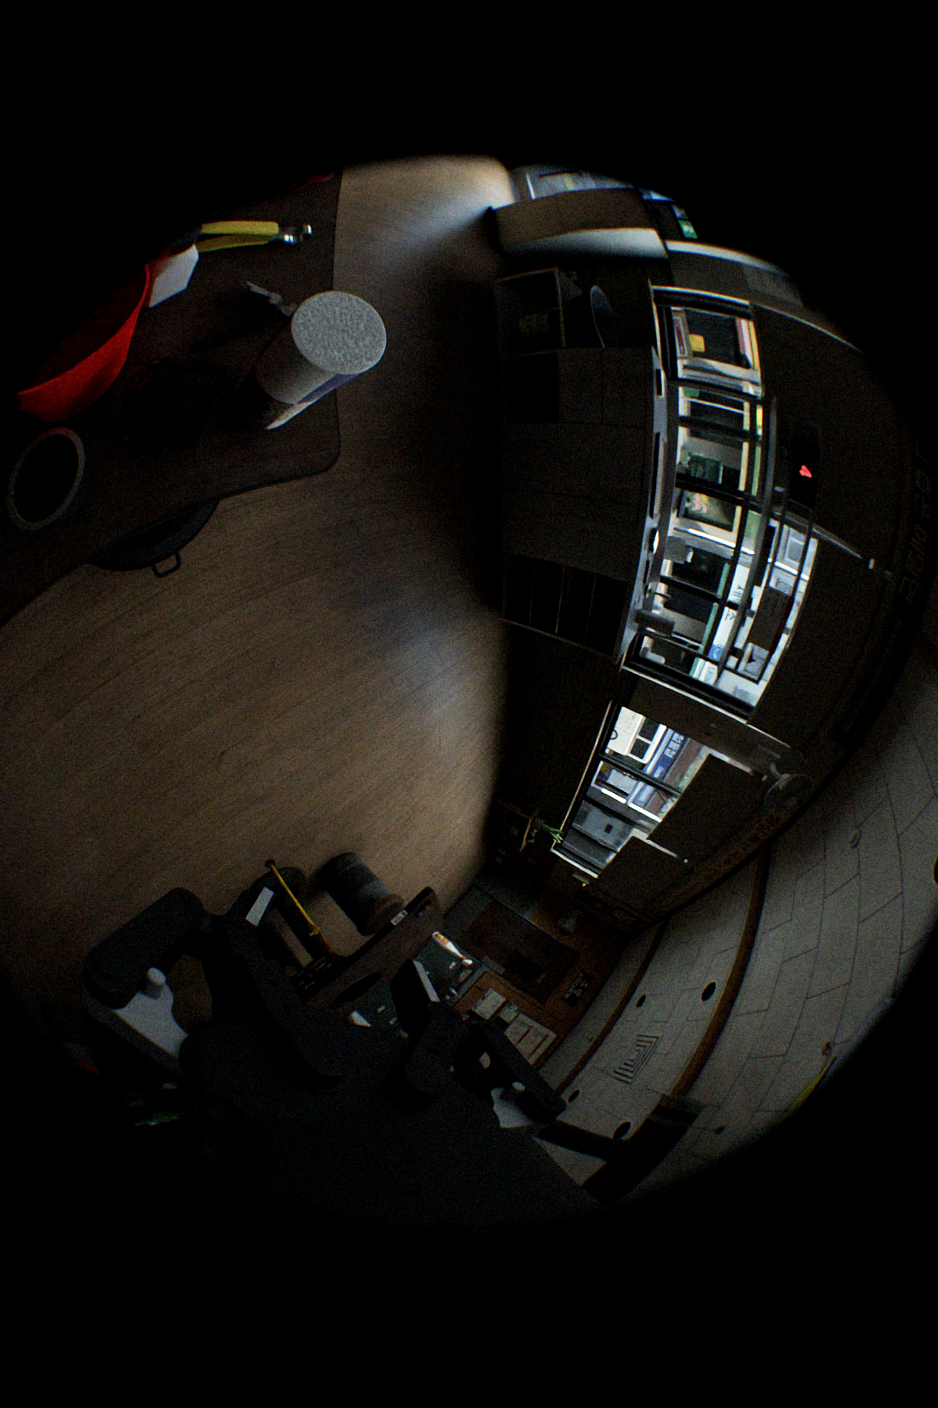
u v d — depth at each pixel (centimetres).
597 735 240.9
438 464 119.2
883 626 55.4
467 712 224.6
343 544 105.3
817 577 83.0
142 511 16.3
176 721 79.4
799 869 102.7
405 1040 264.5
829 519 62.9
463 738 235.3
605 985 297.1
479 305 79.0
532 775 335.7
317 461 27.6
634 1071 96.2
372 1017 253.4
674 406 89.8
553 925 396.4
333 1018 5.8
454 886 392.1
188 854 93.0
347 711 139.7
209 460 19.0
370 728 155.6
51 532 9.0
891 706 56.1
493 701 249.8
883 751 57.7
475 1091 5.5
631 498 104.0
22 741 31.2
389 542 120.3
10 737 26.7
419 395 93.8
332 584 109.2
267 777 116.9
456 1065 7.0
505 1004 290.3
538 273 51.7
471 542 157.7
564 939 375.8
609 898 349.6
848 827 71.2
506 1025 278.0
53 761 42.3
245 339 13.2
